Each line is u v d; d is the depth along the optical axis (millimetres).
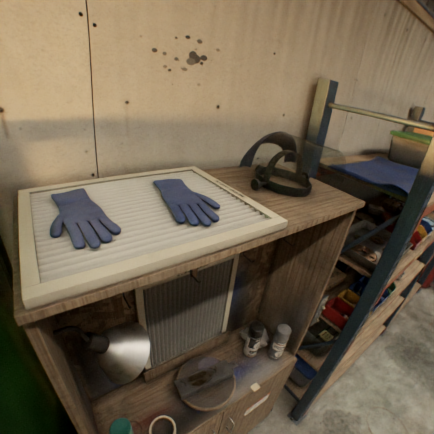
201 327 1089
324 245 961
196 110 802
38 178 617
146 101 698
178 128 795
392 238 921
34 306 318
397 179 1095
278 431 1543
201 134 854
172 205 572
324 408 1695
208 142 884
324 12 908
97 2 523
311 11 872
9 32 467
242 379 1085
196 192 646
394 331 2378
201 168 917
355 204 782
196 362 1102
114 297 765
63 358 540
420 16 1293
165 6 605
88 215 492
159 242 466
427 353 2166
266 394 1220
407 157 1370
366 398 1774
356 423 1615
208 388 1001
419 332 2382
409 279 1716
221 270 992
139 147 749
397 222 895
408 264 1266
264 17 778
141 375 1030
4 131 530
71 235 430
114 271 379
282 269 1168
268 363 1168
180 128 799
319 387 1373
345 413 1670
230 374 1035
